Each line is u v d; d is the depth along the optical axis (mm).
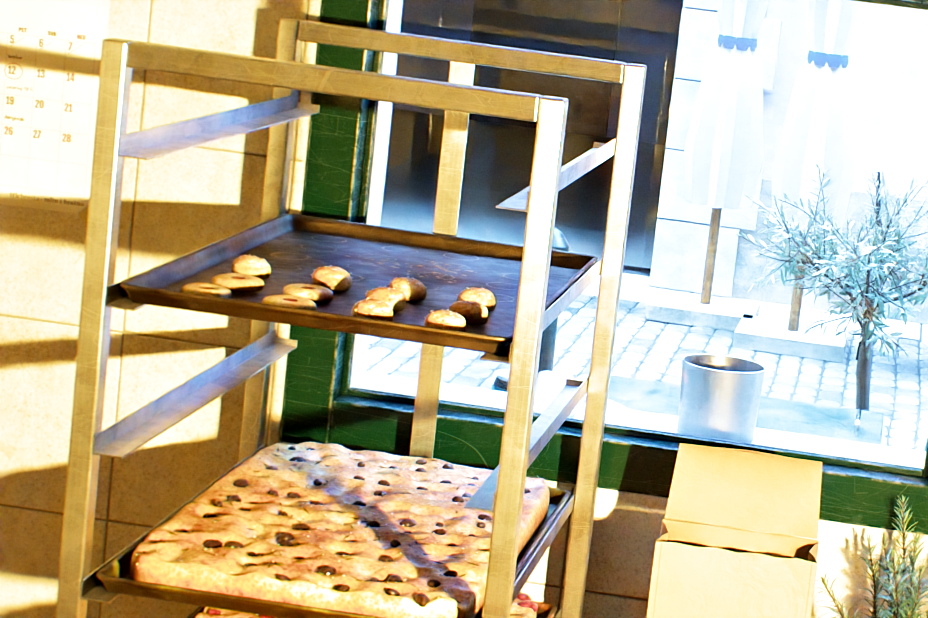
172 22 2887
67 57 2904
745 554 2639
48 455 2983
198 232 2923
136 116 2908
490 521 2609
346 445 2947
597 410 2835
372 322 2235
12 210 2940
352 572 2351
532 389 2218
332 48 2875
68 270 2945
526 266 2199
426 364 2867
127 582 2294
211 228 2921
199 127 2458
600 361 2826
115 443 2307
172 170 2914
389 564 2396
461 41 2795
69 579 2283
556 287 2659
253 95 2892
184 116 2903
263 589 2299
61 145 2921
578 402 2770
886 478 2900
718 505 2728
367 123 2925
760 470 2728
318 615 2290
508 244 2820
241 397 2950
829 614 2925
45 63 2908
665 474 2917
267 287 2430
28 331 2961
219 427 2958
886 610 2796
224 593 2303
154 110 2905
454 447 2935
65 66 2906
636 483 2922
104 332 2250
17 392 2974
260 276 2454
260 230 2712
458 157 2826
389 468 2783
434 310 2421
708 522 2729
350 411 2940
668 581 2647
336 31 2795
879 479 2896
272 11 2875
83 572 2284
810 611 2646
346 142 2890
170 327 2944
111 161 2218
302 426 2948
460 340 2238
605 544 2937
